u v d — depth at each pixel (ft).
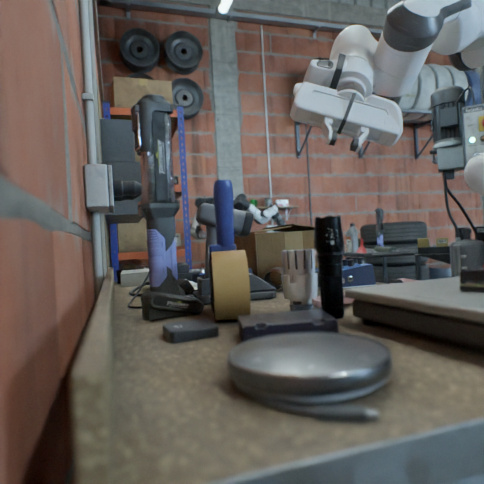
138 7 14.921
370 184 18.051
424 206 18.910
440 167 7.050
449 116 6.802
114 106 7.871
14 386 0.720
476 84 17.044
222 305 1.809
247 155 16.349
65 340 1.373
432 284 1.734
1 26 0.763
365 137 2.373
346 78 2.503
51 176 1.299
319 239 1.840
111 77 14.830
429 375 1.061
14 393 0.717
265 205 16.161
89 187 2.693
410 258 13.110
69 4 2.301
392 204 18.384
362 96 2.456
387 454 0.735
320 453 0.709
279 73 16.833
